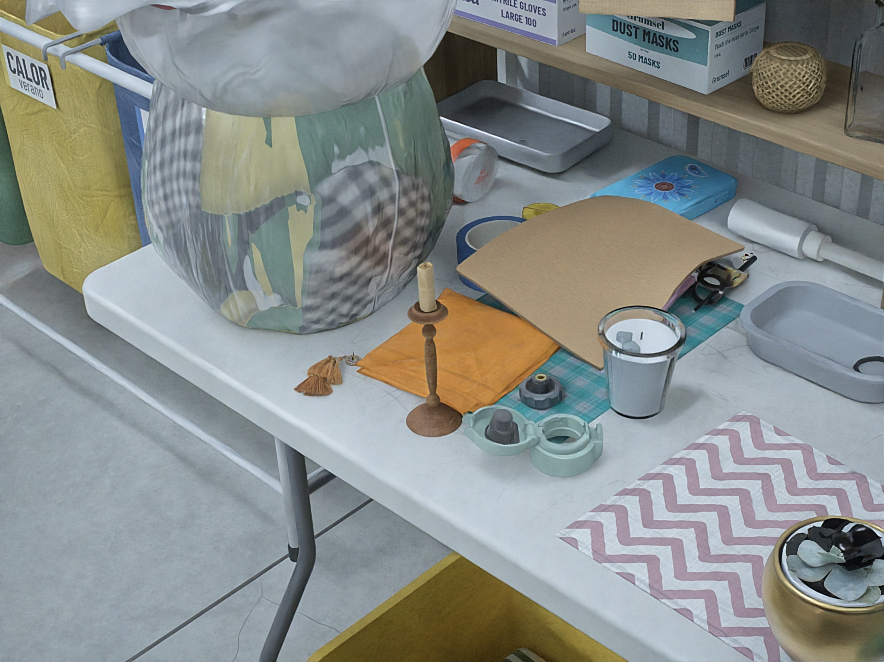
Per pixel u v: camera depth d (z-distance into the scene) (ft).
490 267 5.510
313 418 5.063
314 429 5.015
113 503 8.491
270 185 5.094
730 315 5.463
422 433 4.951
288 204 5.106
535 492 4.684
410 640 6.712
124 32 5.048
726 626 4.151
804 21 5.967
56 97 7.977
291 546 7.963
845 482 4.644
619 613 4.221
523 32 6.086
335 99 4.947
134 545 8.180
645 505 4.599
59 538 8.256
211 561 8.044
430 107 5.280
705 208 6.088
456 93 6.899
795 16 5.988
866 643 3.781
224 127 5.066
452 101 6.893
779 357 5.145
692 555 4.400
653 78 5.696
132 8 4.421
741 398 5.045
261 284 5.305
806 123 5.316
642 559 4.397
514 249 5.580
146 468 8.747
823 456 4.756
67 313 10.223
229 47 4.746
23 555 8.149
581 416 4.993
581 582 4.334
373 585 7.831
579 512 4.594
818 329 5.347
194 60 4.780
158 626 7.645
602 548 4.445
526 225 5.711
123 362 9.688
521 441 4.756
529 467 4.789
